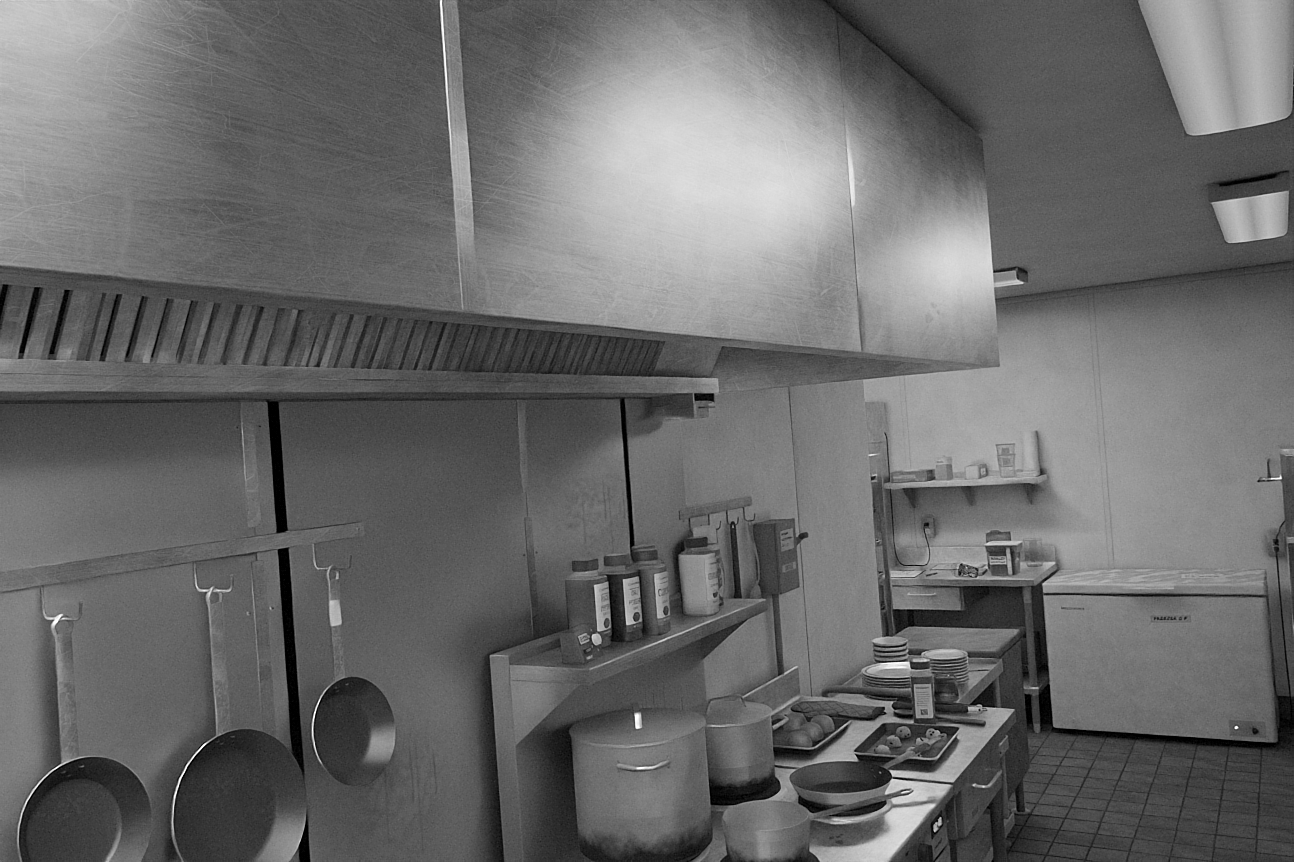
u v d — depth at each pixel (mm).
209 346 1701
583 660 2340
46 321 1477
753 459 3768
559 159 1123
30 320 1519
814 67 1791
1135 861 4394
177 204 726
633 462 3069
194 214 737
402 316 960
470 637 2415
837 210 1840
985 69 2330
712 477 3490
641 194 1266
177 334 1651
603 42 1215
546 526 2690
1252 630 5669
